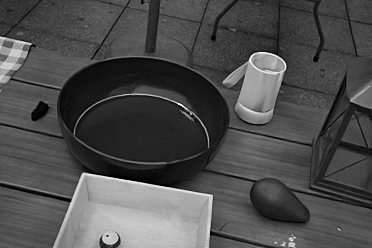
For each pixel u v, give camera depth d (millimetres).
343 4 3479
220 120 936
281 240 786
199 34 2827
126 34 2574
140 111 988
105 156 758
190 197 761
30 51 1110
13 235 721
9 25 2595
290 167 928
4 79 1012
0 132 888
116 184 760
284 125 1029
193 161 790
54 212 764
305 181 903
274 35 2953
